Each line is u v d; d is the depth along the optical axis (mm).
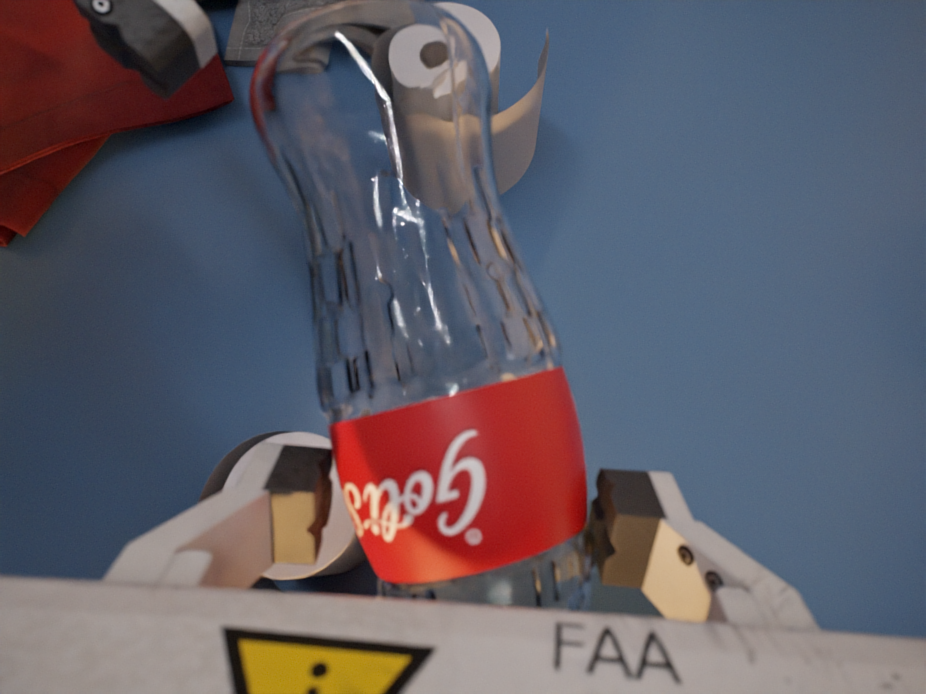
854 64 304
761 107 298
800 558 234
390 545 117
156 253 280
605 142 293
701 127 295
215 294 273
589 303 268
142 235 283
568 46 311
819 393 254
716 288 269
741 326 263
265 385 260
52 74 301
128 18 116
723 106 298
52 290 275
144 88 293
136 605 82
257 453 127
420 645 80
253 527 117
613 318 266
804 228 277
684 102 300
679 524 118
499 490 111
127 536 242
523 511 113
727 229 278
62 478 250
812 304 266
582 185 287
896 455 245
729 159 289
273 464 125
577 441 126
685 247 276
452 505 111
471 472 110
